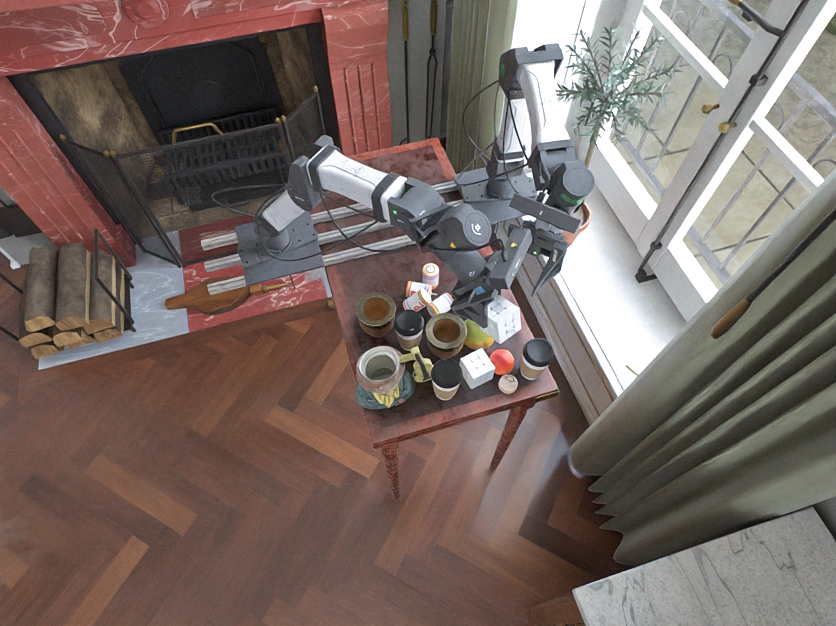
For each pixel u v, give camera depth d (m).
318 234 1.393
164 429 1.934
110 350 2.100
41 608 1.646
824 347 0.805
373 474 1.847
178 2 1.528
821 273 0.781
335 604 1.645
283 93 2.543
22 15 1.440
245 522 1.769
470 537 1.741
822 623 0.922
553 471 1.849
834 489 0.858
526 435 1.915
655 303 1.838
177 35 1.615
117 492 1.821
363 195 0.924
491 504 1.794
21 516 1.784
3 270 2.300
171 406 1.979
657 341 1.763
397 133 2.317
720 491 1.142
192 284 2.258
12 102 1.649
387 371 1.196
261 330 2.142
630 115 1.363
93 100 2.116
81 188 1.994
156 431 1.930
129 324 2.089
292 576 1.686
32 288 1.926
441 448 1.892
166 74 2.280
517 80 1.115
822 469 0.807
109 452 1.892
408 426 1.148
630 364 1.721
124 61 2.188
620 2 1.697
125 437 1.920
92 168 1.899
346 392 2.003
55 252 2.049
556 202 0.997
